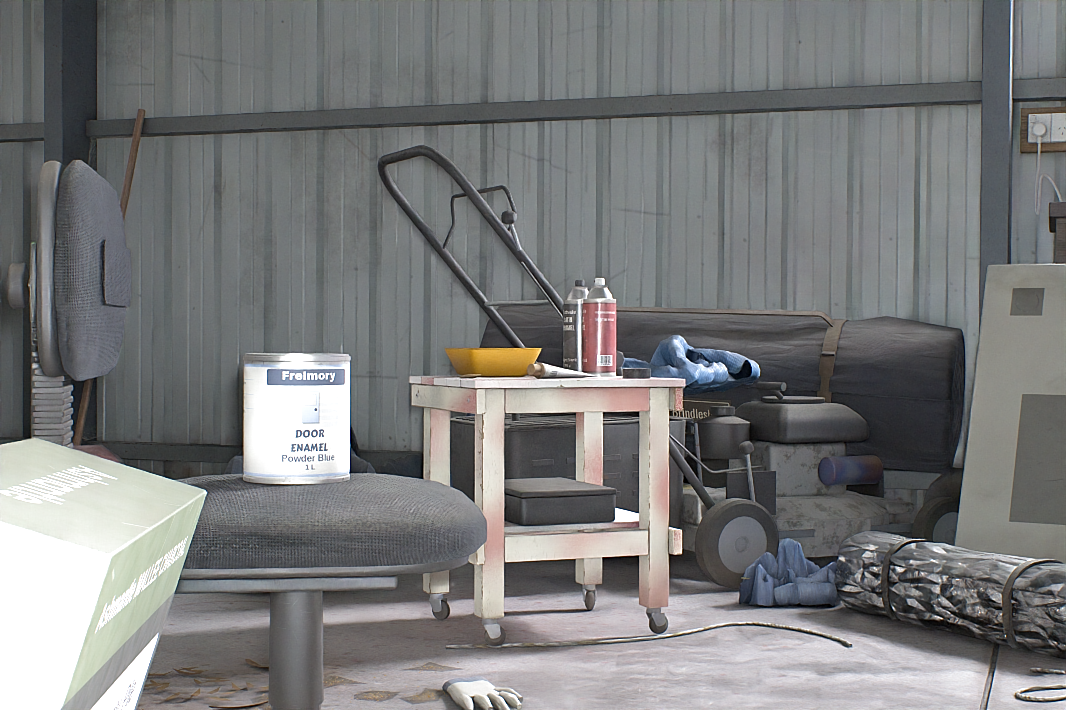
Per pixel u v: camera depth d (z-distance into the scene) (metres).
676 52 4.673
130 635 0.722
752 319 4.193
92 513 0.660
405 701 2.344
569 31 4.782
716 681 2.491
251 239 5.151
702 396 4.070
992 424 3.453
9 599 0.573
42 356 1.404
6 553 0.573
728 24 4.647
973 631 2.833
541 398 2.749
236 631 2.875
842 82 4.514
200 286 5.216
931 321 4.443
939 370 3.888
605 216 4.780
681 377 3.454
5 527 0.573
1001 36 4.178
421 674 2.528
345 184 5.036
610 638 2.832
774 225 4.585
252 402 1.605
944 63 4.421
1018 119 4.359
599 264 4.778
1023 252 4.359
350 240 5.033
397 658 2.649
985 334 3.553
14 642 0.573
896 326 4.040
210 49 5.190
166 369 5.273
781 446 3.625
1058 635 2.657
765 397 3.740
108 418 5.341
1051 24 4.325
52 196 1.396
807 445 3.656
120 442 5.265
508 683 2.467
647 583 2.834
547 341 4.267
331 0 5.042
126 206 5.094
